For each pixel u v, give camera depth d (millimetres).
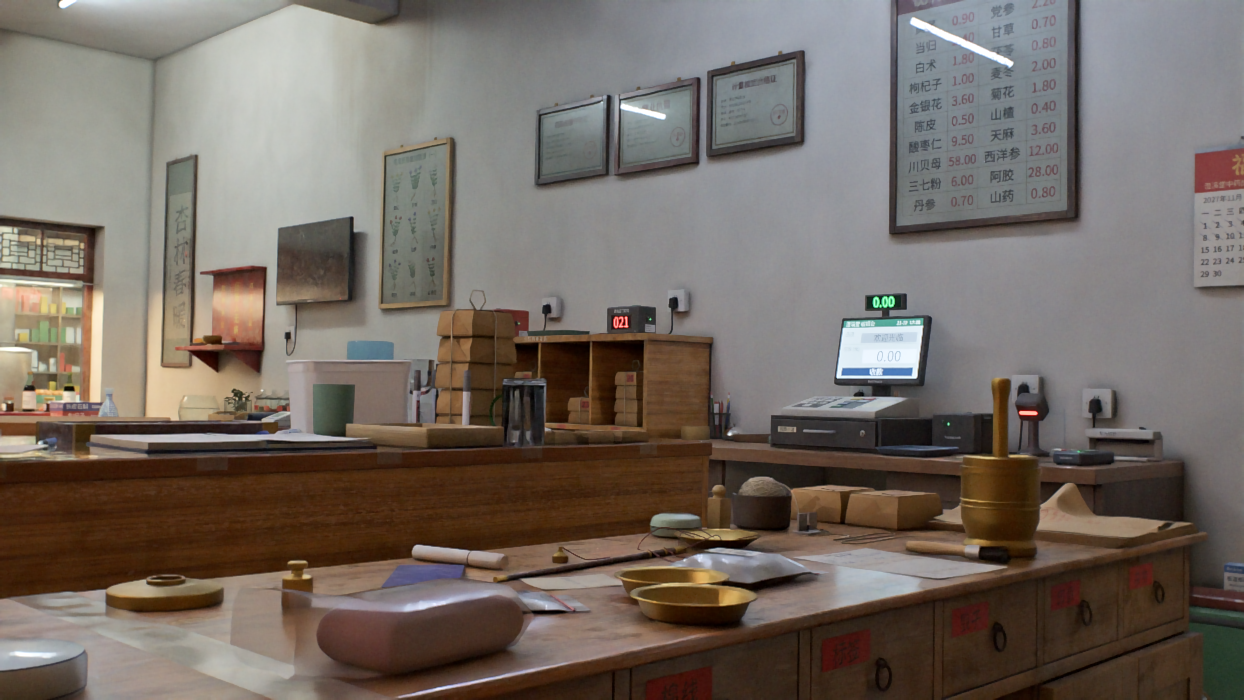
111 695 789
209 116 7632
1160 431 3396
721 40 4692
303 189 6810
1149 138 3531
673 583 1163
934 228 3990
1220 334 3376
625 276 5014
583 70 5232
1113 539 1666
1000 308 3843
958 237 3955
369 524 1962
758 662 1112
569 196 5268
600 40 5164
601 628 1044
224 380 7380
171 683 824
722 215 4660
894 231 4097
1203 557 3388
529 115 5472
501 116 5610
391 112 6232
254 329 7112
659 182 4897
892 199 4106
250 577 1285
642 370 4831
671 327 4741
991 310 3865
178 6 7025
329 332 6573
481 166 5701
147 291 8174
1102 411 3567
